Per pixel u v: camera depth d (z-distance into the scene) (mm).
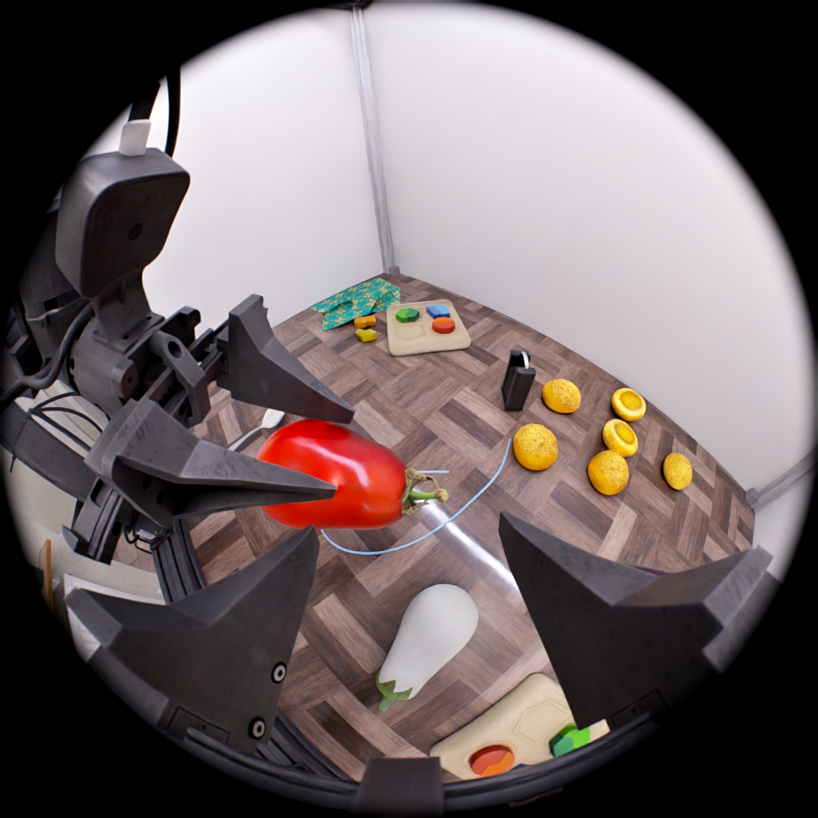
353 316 646
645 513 273
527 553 63
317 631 231
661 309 292
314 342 593
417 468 372
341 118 375
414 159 458
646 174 166
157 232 51
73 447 815
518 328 570
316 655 210
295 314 702
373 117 399
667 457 305
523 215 398
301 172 438
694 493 264
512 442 384
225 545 300
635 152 152
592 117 154
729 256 128
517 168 328
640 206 215
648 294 300
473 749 104
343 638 227
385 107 363
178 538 267
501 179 369
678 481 268
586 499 310
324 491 95
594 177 240
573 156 237
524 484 339
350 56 216
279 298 635
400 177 529
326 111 339
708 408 278
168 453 58
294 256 589
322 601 258
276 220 489
